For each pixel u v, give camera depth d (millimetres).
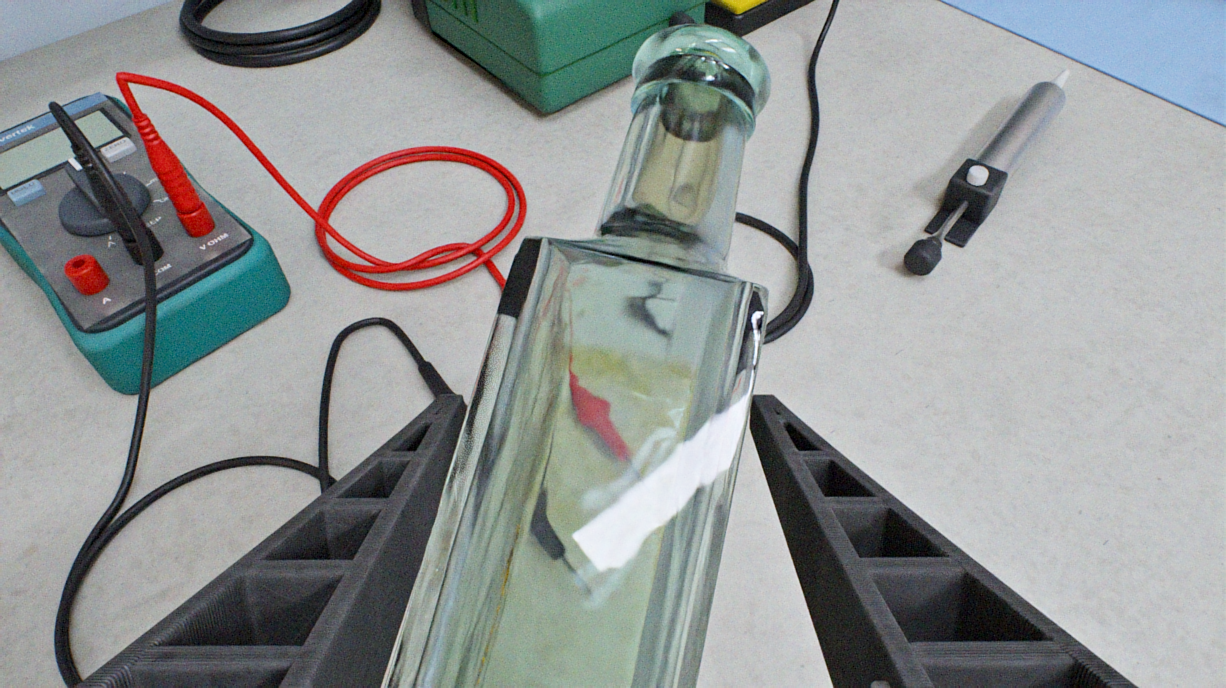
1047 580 289
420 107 487
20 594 297
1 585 299
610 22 452
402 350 366
